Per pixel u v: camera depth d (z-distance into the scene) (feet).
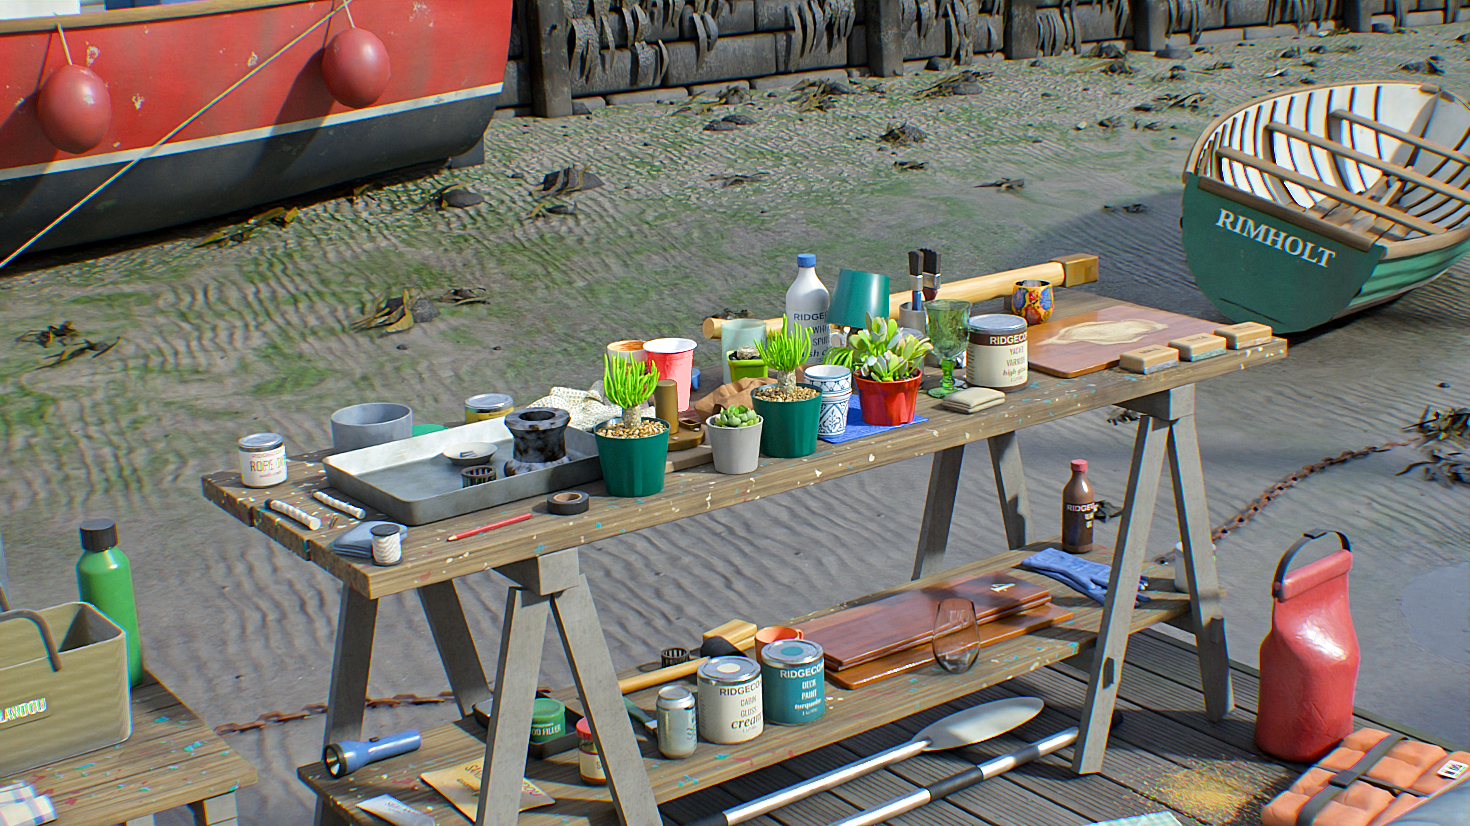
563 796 10.641
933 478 13.709
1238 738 13.007
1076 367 12.034
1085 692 13.843
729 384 11.384
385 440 10.695
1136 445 12.265
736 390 11.448
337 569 9.353
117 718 9.420
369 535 9.373
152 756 9.327
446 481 10.354
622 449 9.940
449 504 9.768
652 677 11.943
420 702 21.347
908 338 11.167
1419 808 7.794
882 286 11.637
